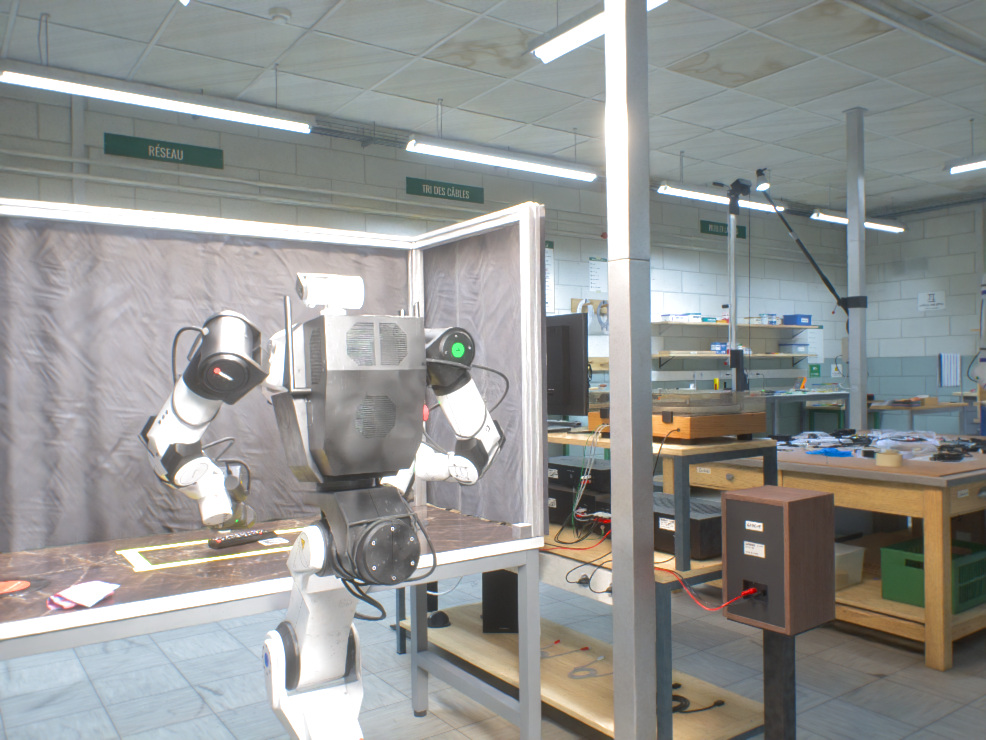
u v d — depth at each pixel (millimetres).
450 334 1648
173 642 3493
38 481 2138
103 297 2214
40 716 2750
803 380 8355
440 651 3337
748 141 6129
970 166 5668
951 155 6609
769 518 2018
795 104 5280
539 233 2193
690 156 6541
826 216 7523
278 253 2504
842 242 9218
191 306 2356
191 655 3328
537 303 2188
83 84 3859
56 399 2151
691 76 4784
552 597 4108
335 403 1418
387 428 1481
